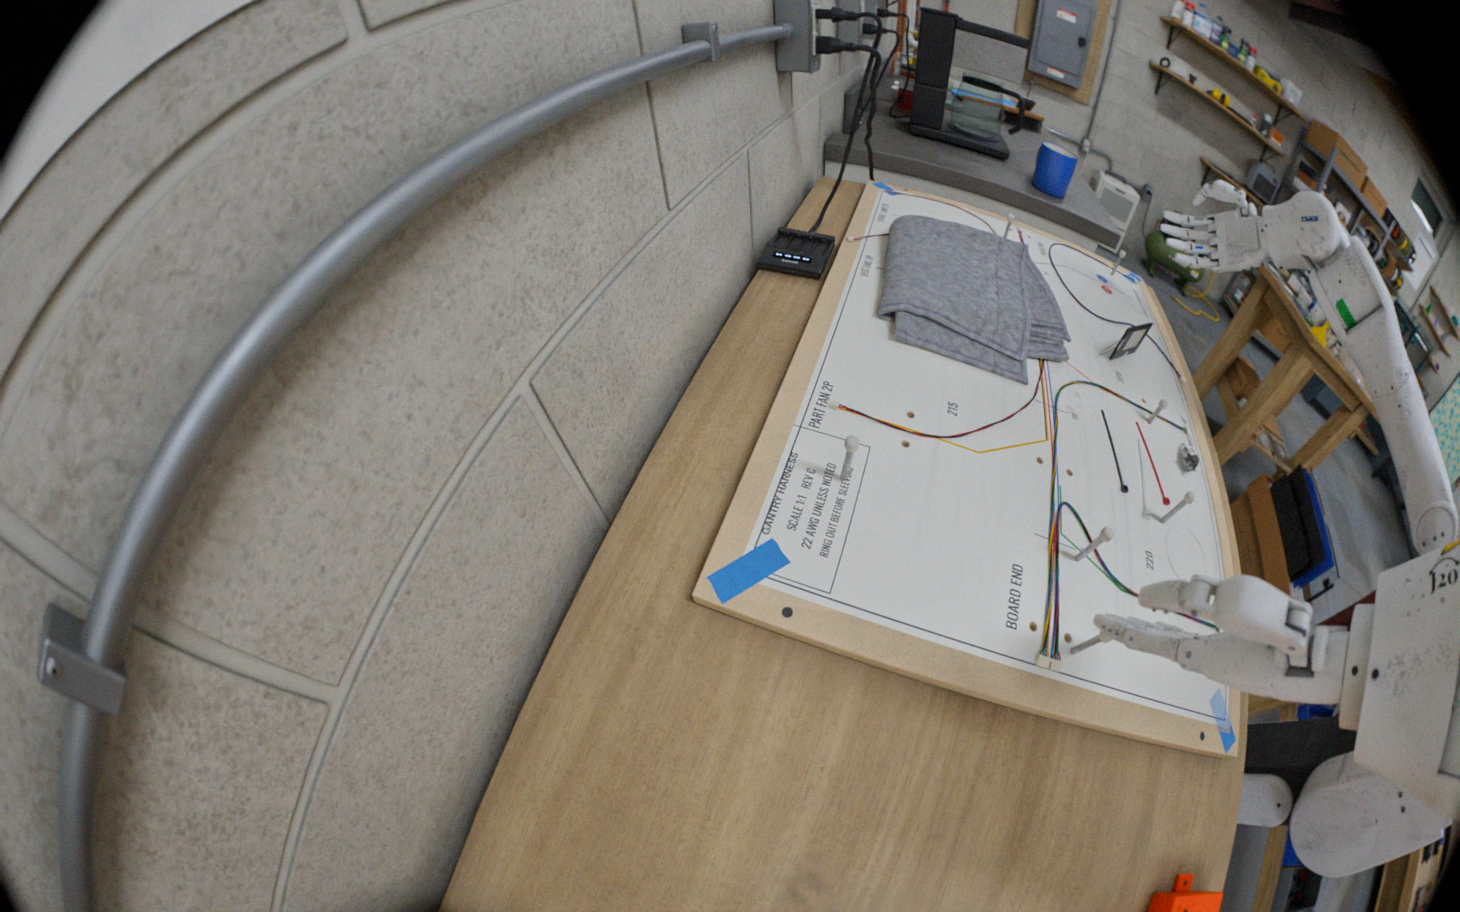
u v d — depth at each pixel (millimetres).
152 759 61
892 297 436
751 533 347
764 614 317
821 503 353
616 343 331
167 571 76
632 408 389
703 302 456
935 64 568
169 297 56
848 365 421
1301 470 731
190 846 68
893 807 261
